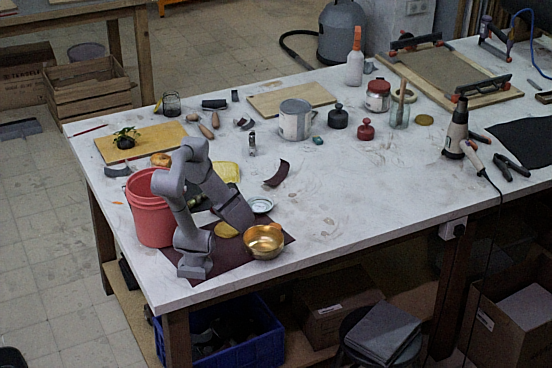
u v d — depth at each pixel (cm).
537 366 292.4
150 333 291.7
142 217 227.3
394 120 302.5
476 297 292.8
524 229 345.0
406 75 332.2
